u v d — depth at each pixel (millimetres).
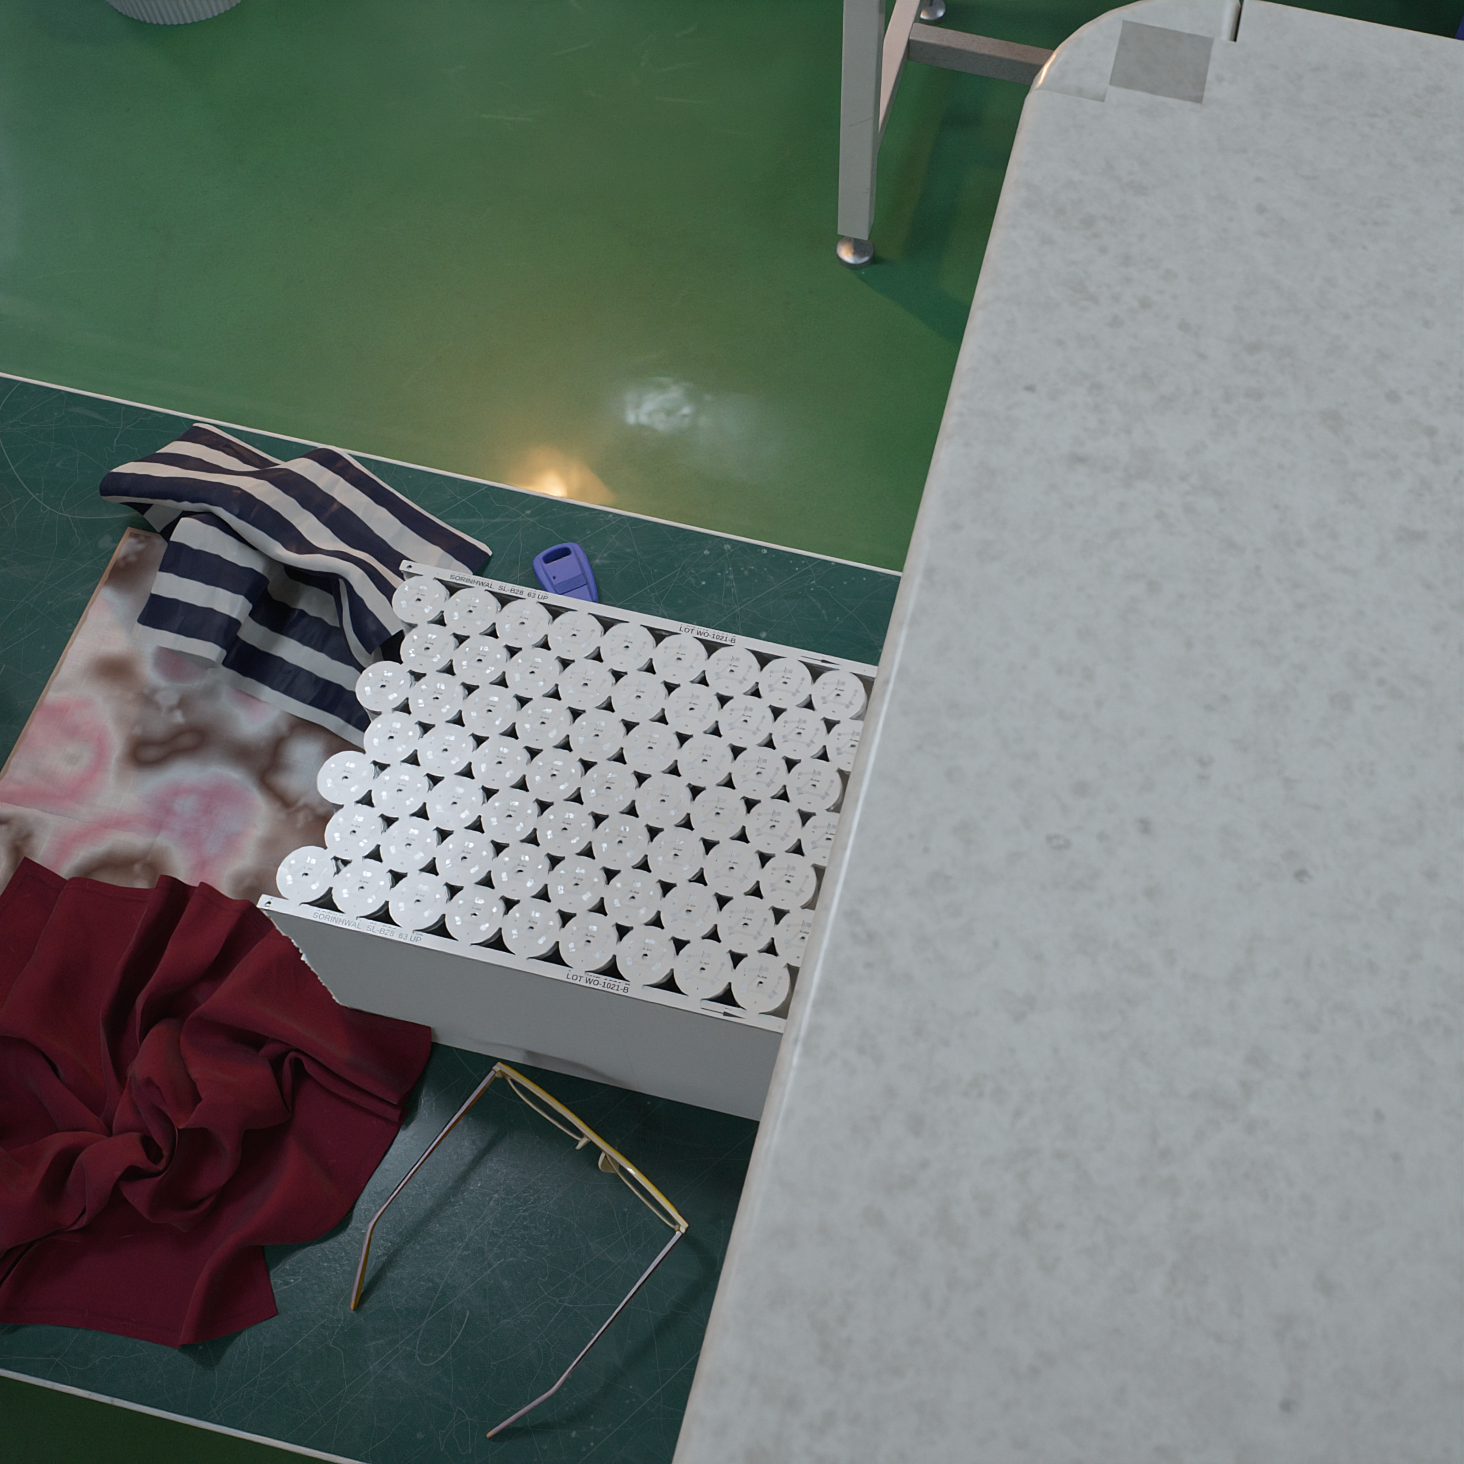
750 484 2101
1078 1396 296
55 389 1225
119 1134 970
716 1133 1006
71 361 2137
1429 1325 304
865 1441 291
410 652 917
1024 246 414
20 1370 930
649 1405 937
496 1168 991
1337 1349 301
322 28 2420
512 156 2327
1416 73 448
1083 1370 298
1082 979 330
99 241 2226
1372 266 416
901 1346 298
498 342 2182
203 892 1041
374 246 2244
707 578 1179
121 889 1054
